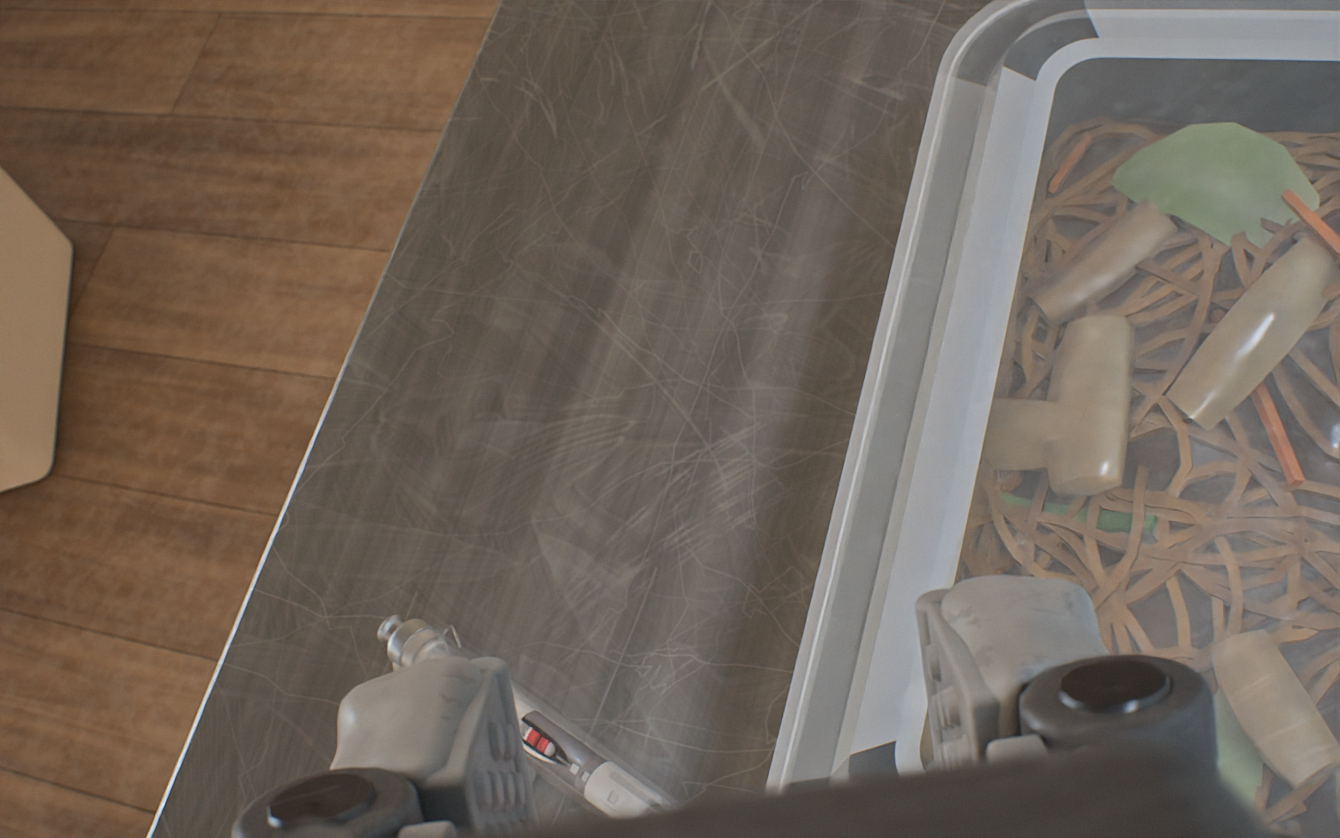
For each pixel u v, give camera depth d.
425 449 0.480
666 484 0.451
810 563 0.428
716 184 0.490
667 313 0.475
